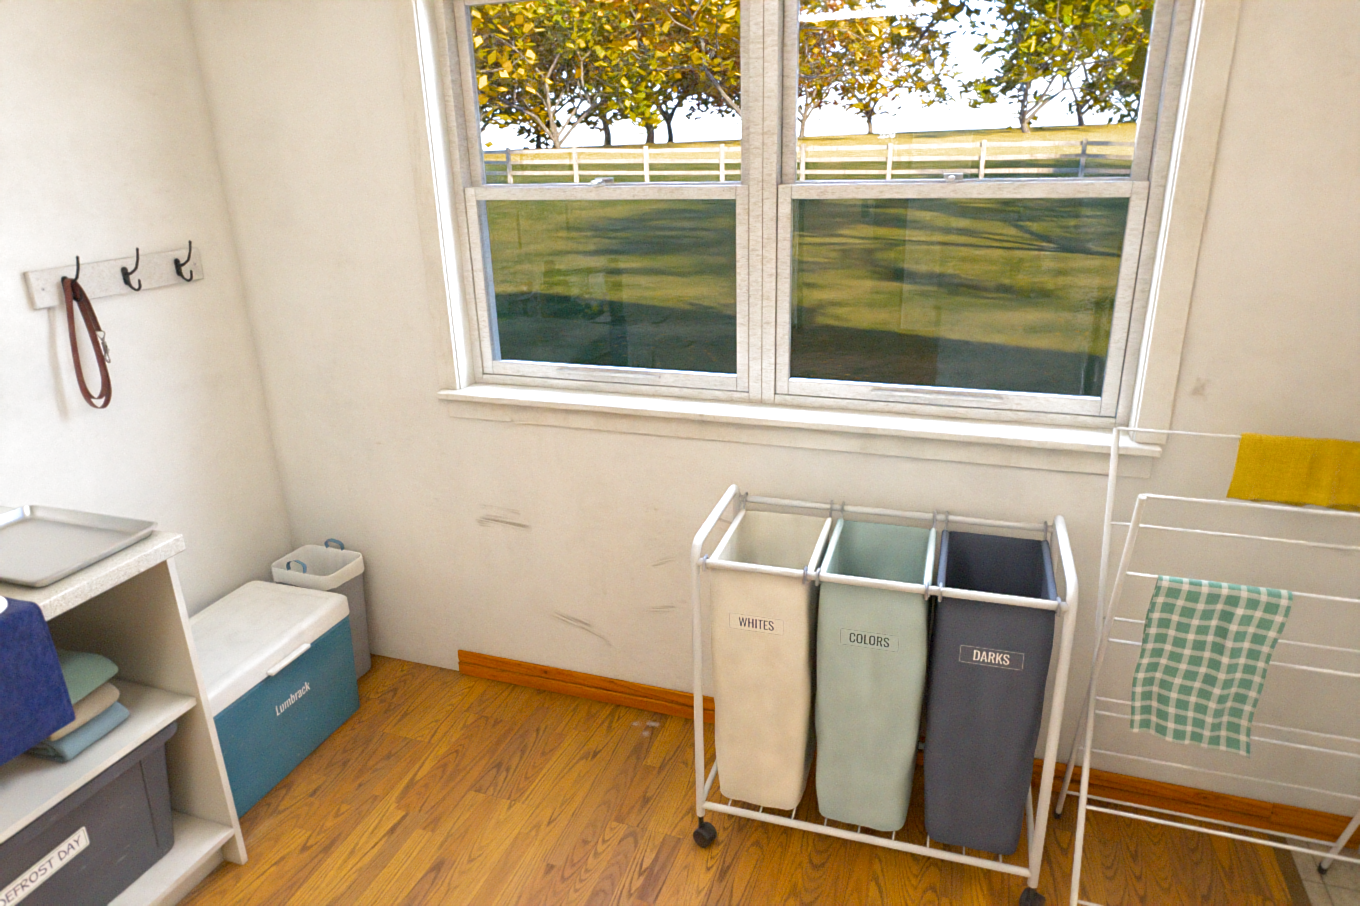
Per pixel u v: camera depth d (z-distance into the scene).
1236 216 1.791
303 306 2.669
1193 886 2.039
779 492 2.339
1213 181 1.784
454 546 2.781
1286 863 2.091
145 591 1.949
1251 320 1.842
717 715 2.120
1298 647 2.025
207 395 2.635
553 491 2.584
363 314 2.604
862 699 1.952
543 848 2.201
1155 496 1.521
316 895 2.082
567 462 2.534
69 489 2.258
